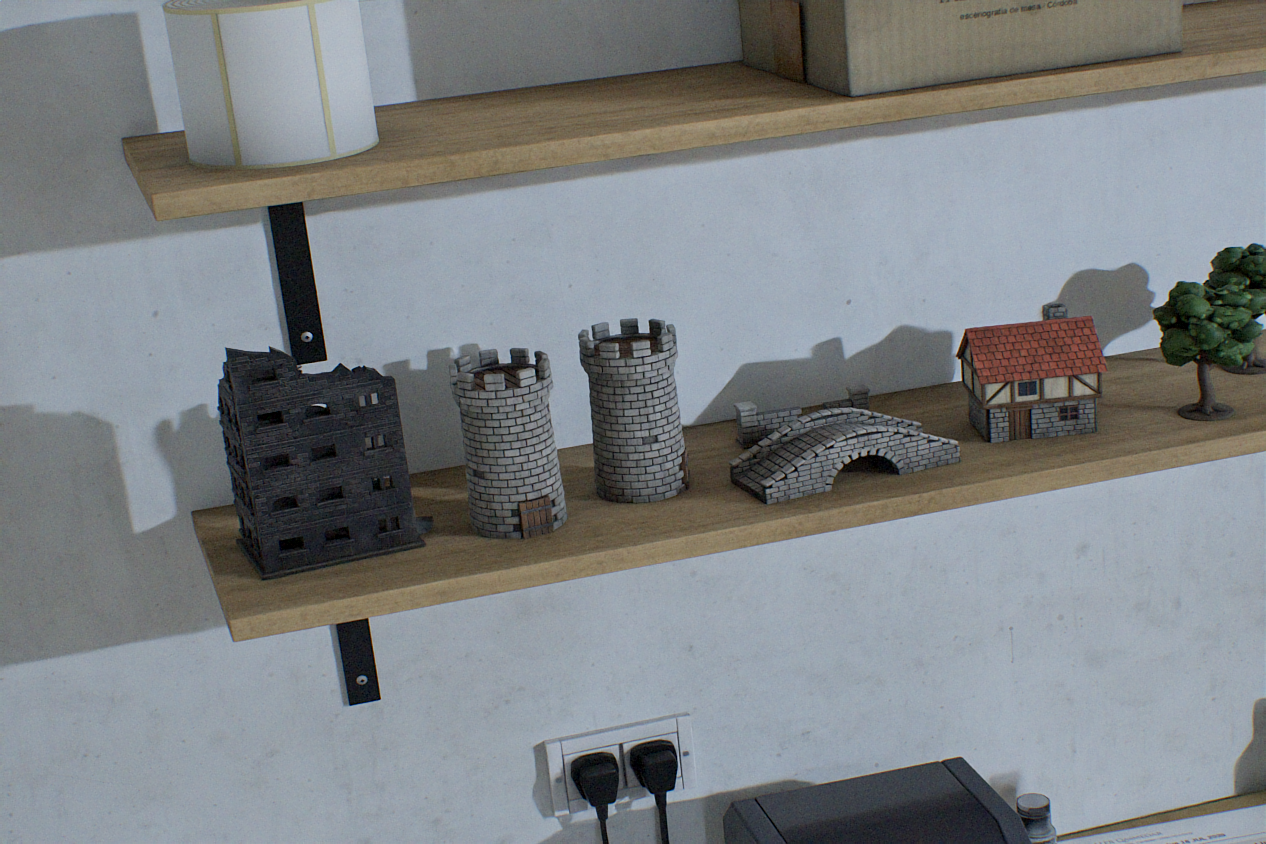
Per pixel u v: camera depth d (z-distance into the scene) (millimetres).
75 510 1499
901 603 1722
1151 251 1685
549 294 1550
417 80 1472
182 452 1508
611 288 1563
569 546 1396
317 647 1586
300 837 1632
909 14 1337
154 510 1516
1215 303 1510
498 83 1489
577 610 1639
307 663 1588
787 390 1631
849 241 1606
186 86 1280
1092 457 1478
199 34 1255
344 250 1496
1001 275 1653
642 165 1539
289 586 1368
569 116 1364
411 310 1524
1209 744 1860
